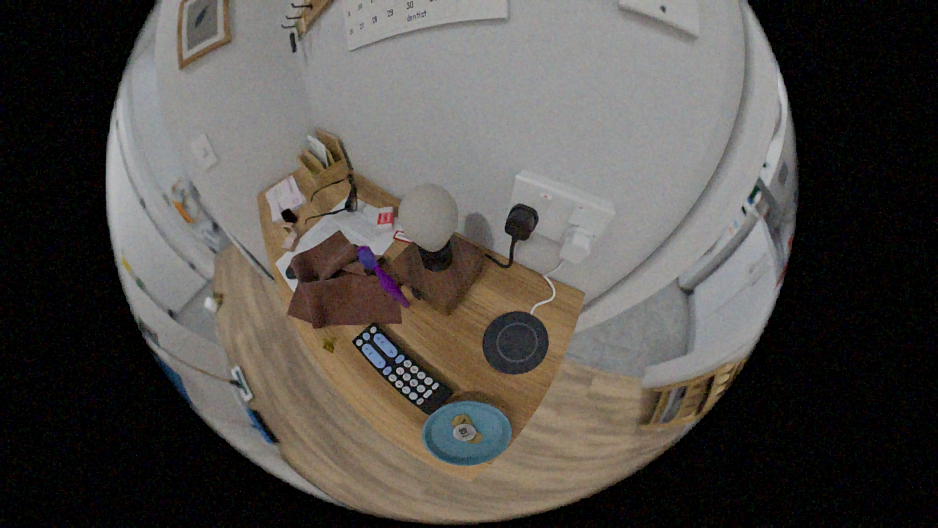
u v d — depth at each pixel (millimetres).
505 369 158
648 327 519
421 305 247
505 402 123
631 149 120
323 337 186
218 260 858
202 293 510
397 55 220
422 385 140
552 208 182
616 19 73
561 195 168
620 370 398
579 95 129
